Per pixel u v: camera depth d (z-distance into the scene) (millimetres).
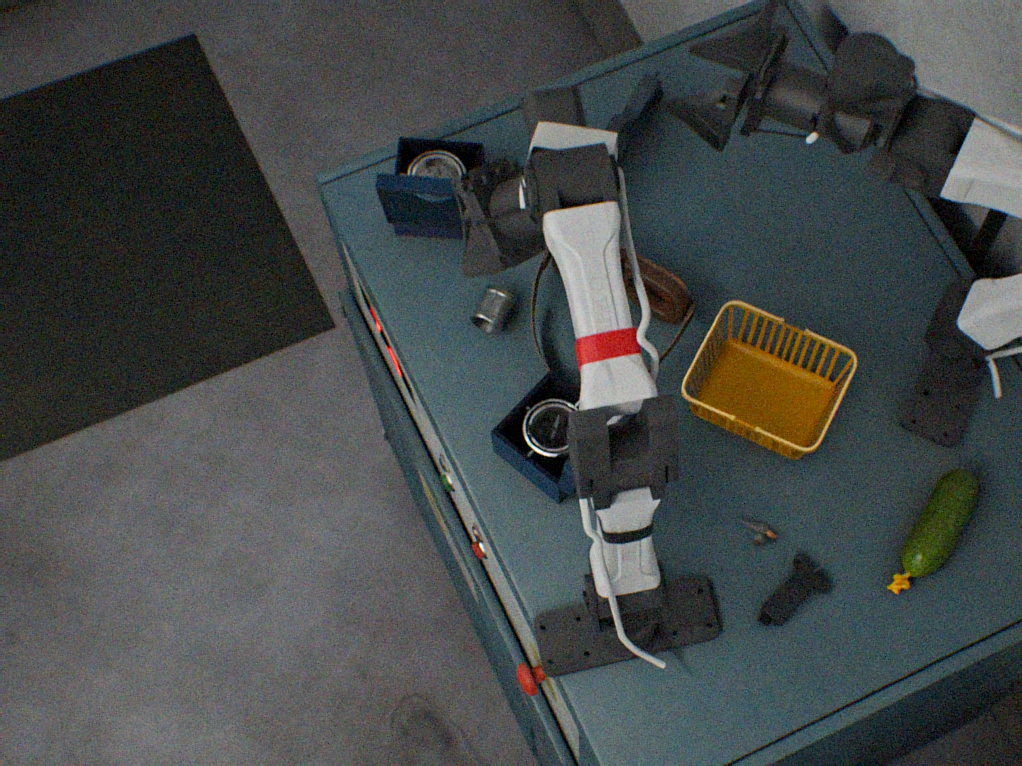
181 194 2992
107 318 2882
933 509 1681
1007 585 1689
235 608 2678
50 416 2806
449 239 1840
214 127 3050
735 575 1685
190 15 3157
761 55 1410
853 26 2016
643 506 1365
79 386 2828
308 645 2656
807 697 1635
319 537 2732
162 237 2954
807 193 1878
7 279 2911
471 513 1800
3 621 2661
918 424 1750
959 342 1658
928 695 1736
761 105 1436
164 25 3145
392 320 1796
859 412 1765
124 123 3050
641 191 1873
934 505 1685
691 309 1752
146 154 3024
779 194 1876
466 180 1442
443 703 2622
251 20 3157
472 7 3185
